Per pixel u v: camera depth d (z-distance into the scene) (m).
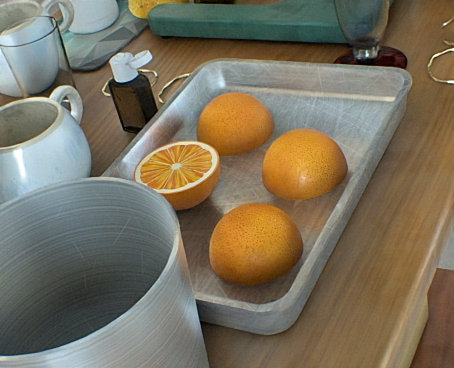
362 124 0.737
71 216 0.543
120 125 0.831
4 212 0.524
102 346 0.420
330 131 0.739
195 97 0.808
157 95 0.864
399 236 0.618
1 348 0.537
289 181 0.667
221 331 0.579
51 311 0.570
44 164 0.682
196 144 0.702
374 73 0.748
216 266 0.615
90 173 0.734
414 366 1.243
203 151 0.692
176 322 0.460
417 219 0.629
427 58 0.812
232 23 0.897
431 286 1.364
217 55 0.907
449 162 0.676
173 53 0.933
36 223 0.539
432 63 0.802
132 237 0.544
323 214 0.650
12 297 0.545
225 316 0.566
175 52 0.934
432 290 1.357
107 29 1.014
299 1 0.898
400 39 0.852
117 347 0.426
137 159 0.733
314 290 0.592
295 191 0.668
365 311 0.566
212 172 0.665
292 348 0.553
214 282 0.614
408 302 0.566
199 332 0.506
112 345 0.423
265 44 0.905
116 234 0.548
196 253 0.644
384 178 0.677
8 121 0.748
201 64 0.823
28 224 0.536
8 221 0.528
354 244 0.621
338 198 0.662
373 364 0.529
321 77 0.777
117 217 0.538
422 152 0.694
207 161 0.679
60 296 0.569
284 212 0.630
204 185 0.661
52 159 0.685
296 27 0.863
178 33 0.940
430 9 0.890
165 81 0.885
